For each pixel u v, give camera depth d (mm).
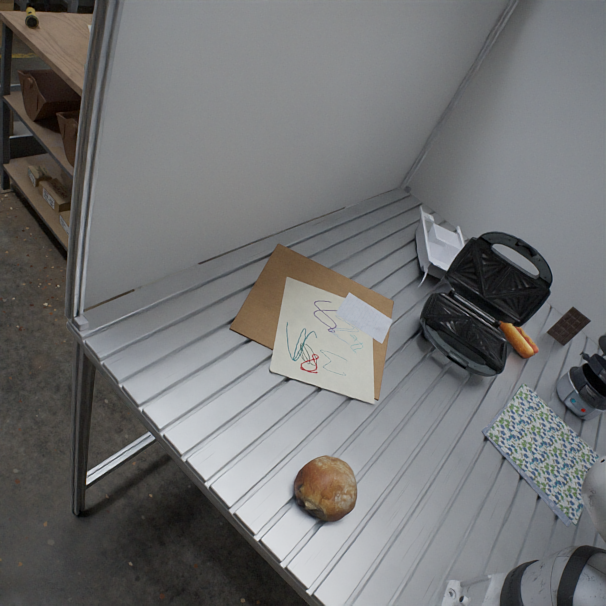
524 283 1078
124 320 810
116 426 1600
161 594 1284
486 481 862
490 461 903
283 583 1445
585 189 1321
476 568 719
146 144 632
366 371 939
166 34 526
